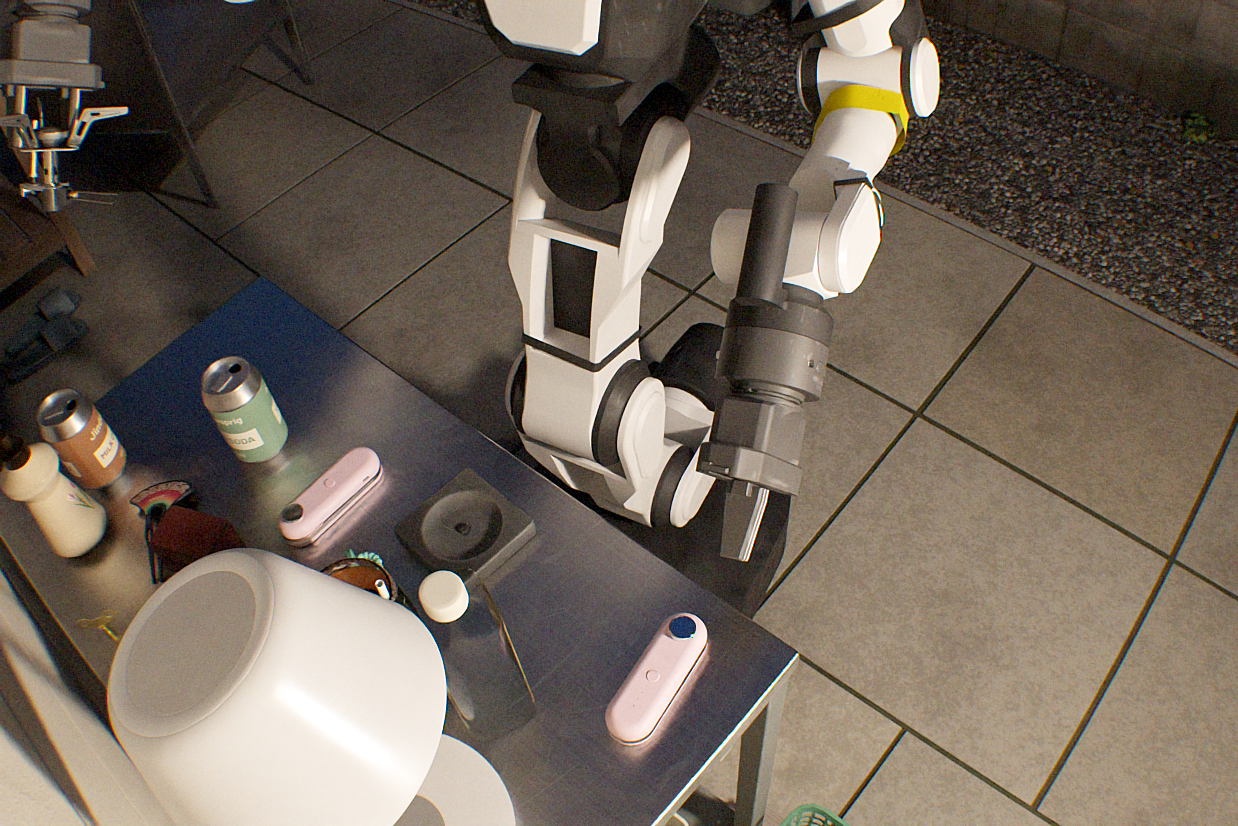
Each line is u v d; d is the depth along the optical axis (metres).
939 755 1.537
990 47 2.921
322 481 0.953
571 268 1.157
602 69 0.909
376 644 0.508
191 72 2.409
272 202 2.644
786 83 2.823
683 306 2.246
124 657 0.485
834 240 0.753
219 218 2.621
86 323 2.366
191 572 0.513
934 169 2.525
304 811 0.457
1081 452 1.904
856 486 1.903
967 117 2.674
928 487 1.881
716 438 0.761
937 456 1.927
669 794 0.759
